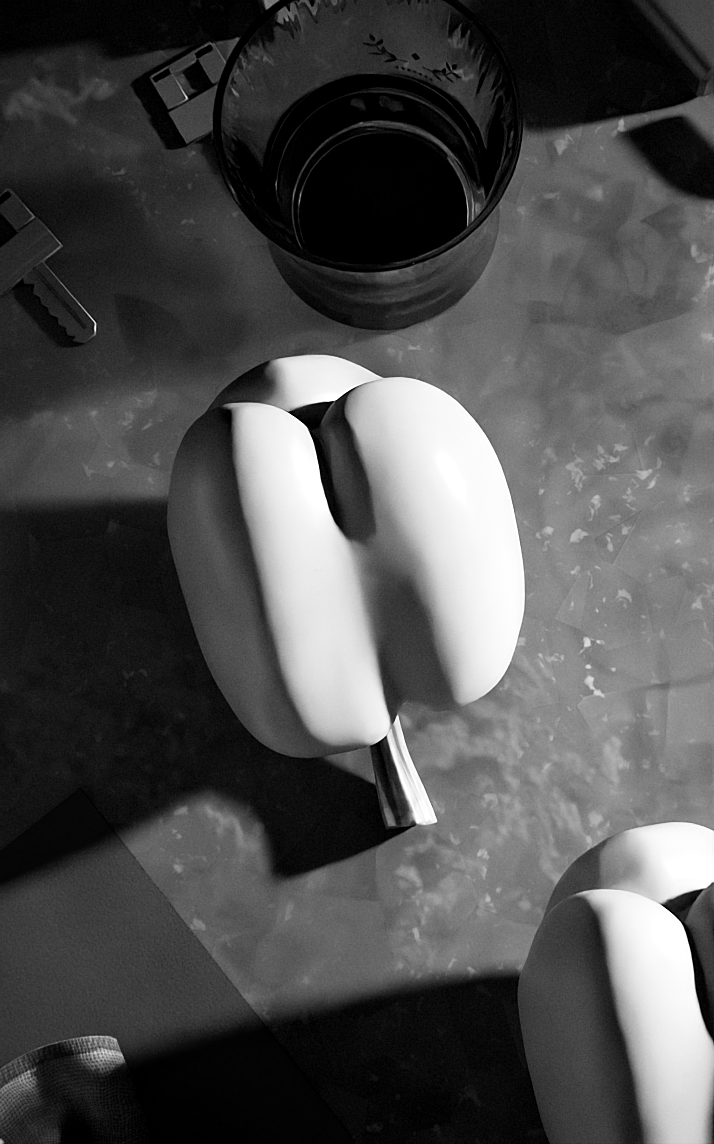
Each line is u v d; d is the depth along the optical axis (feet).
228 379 2.413
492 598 2.164
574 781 2.350
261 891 2.335
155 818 2.346
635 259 2.429
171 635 2.374
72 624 2.376
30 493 2.396
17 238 2.429
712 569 2.381
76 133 2.453
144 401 2.410
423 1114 2.302
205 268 2.430
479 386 2.410
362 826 2.344
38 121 2.455
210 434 2.114
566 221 2.436
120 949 2.326
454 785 2.350
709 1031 2.051
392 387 2.150
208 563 2.124
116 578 2.383
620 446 2.400
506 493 2.207
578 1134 2.093
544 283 2.426
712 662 2.367
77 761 2.355
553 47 2.464
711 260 2.429
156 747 2.357
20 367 2.416
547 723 2.358
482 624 2.166
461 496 2.124
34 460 2.401
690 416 2.404
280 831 2.344
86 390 2.412
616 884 2.120
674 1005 2.036
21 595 2.381
